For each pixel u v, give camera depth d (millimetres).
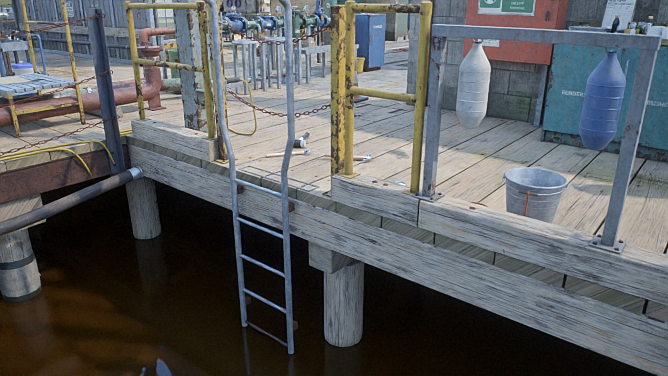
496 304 2335
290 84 2692
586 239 2054
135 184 4789
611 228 1955
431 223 2445
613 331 2012
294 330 3355
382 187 2620
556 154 3699
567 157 3631
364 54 7684
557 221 2581
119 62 9002
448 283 2480
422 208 2454
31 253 3970
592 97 1923
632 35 1726
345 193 2753
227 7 13322
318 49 6717
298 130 4340
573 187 3053
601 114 1915
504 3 4174
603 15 3958
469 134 4234
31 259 3956
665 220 2588
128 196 4876
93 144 3991
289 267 3156
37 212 3574
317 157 3611
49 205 3646
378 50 7807
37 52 11029
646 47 1709
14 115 4071
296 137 4127
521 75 4587
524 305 2242
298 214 3055
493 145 3924
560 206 2770
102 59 3875
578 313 2088
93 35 3776
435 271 2511
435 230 2441
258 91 6153
